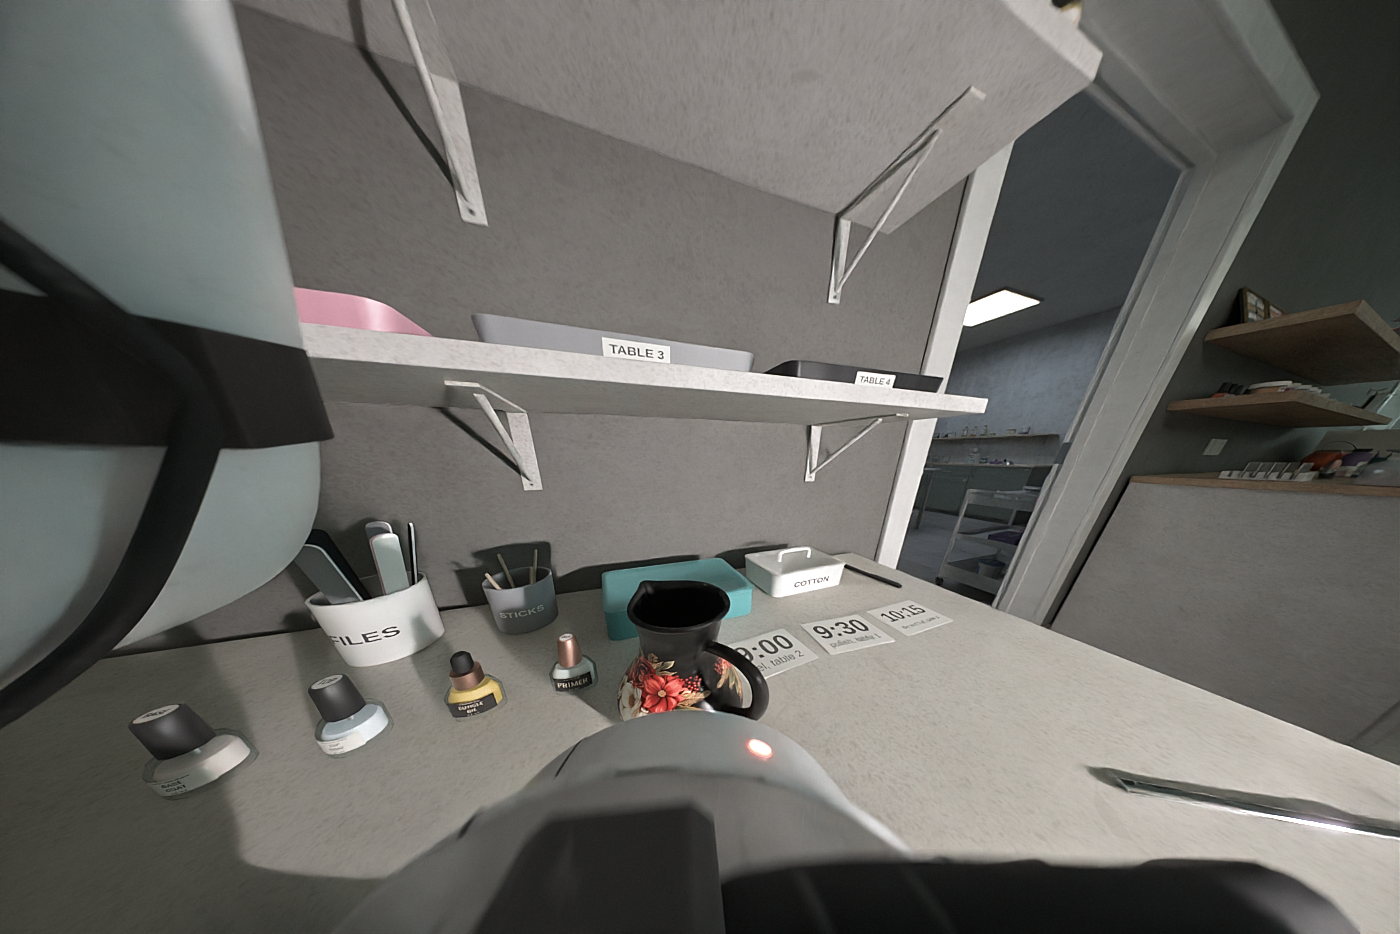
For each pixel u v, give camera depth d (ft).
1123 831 0.558
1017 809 0.592
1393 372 4.009
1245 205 2.390
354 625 0.913
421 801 0.600
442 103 0.884
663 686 0.627
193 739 0.603
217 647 1.068
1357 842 0.544
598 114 0.970
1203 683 3.146
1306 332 2.736
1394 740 2.753
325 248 0.910
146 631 0.209
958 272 1.663
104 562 0.172
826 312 1.524
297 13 0.750
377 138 0.873
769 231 1.307
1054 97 0.918
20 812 0.578
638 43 0.802
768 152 1.089
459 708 0.754
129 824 0.561
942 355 1.829
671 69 0.856
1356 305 2.351
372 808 0.588
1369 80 2.408
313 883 0.485
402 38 0.794
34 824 0.560
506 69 0.857
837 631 1.179
